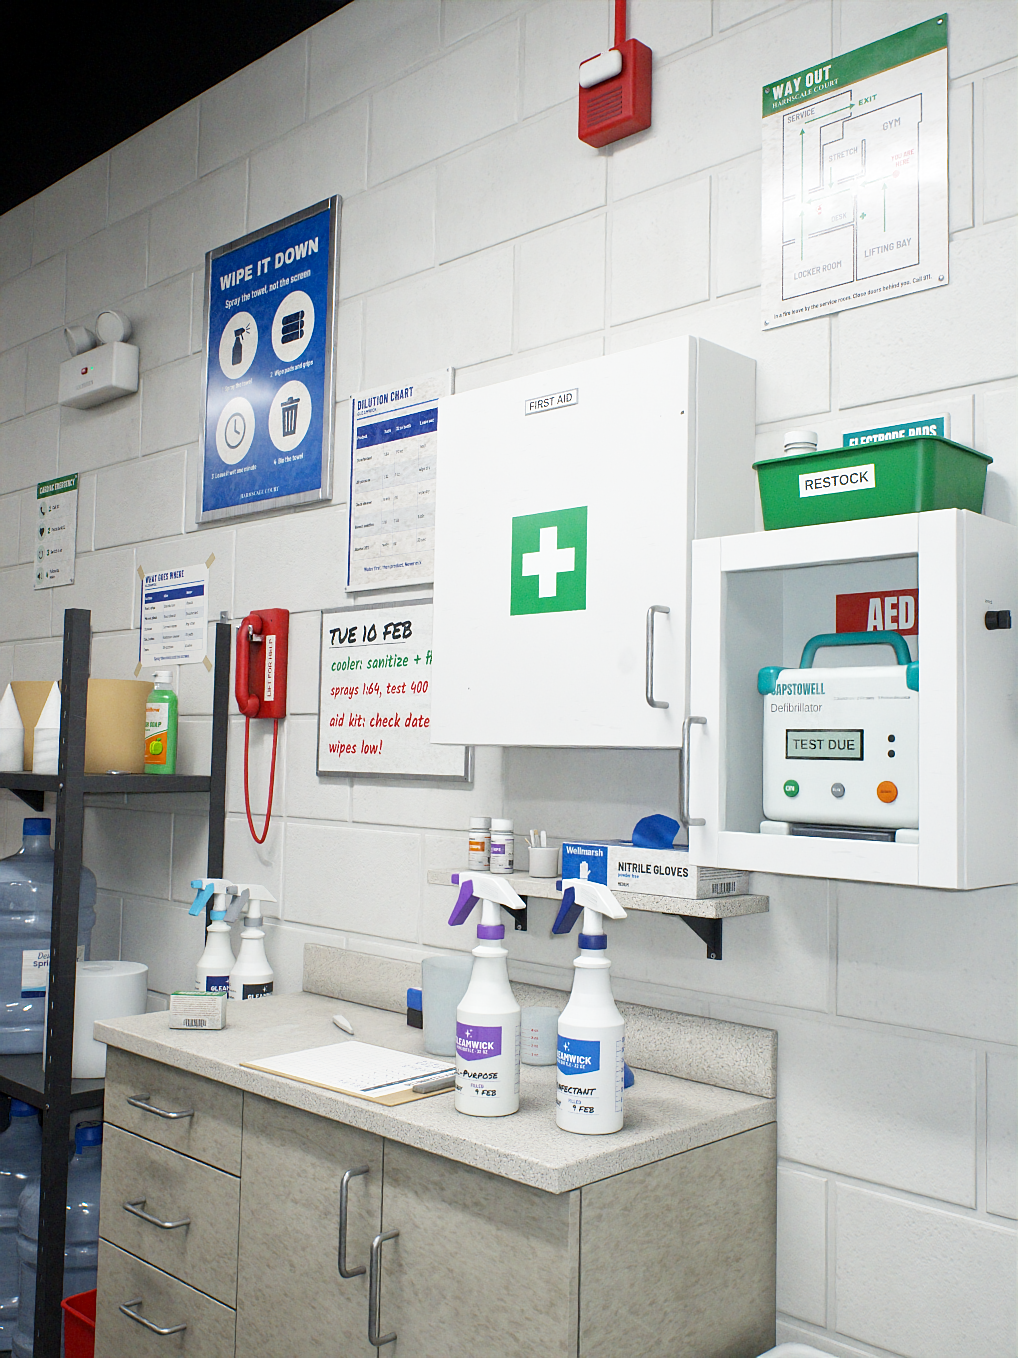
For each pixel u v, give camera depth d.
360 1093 1.737
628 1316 1.537
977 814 1.451
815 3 1.844
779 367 1.848
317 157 2.651
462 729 2.022
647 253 2.029
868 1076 1.688
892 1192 1.660
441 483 2.090
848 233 1.779
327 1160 1.773
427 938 2.282
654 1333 1.571
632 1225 1.548
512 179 2.249
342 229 2.578
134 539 3.064
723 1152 1.683
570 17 2.177
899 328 1.721
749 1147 1.725
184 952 2.812
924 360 1.693
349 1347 1.719
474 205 2.312
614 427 1.844
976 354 1.644
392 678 2.370
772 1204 1.760
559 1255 1.478
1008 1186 1.554
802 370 1.822
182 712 2.876
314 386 2.593
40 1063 2.704
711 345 1.797
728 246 1.922
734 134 1.928
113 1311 2.128
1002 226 1.636
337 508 2.541
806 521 1.597
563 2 2.191
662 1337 1.582
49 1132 2.444
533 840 2.008
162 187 3.075
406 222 2.442
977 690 1.461
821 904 1.751
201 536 2.866
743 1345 1.702
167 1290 2.023
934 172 1.696
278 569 2.657
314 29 2.688
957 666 1.430
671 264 1.995
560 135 2.175
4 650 3.506
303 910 2.532
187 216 2.989
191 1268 1.982
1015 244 1.618
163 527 2.978
